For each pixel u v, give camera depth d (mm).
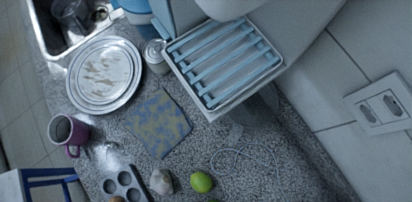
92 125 565
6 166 1315
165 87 599
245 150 550
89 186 515
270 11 321
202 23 390
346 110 334
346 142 381
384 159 300
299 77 412
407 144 242
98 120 569
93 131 560
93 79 595
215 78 362
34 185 873
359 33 232
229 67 368
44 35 677
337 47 279
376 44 218
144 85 601
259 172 532
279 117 562
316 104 410
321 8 230
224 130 565
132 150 547
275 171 533
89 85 589
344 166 431
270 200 510
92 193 509
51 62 624
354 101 293
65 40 833
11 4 1806
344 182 447
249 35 373
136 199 503
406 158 254
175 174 530
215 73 364
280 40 345
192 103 586
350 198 435
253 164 539
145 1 466
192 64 348
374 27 208
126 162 537
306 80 396
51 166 1340
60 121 504
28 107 1470
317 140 478
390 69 217
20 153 1357
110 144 530
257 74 344
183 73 364
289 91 480
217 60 371
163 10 326
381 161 310
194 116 576
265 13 335
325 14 230
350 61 271
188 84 339
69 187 1301
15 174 549
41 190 1283
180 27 358
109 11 883
